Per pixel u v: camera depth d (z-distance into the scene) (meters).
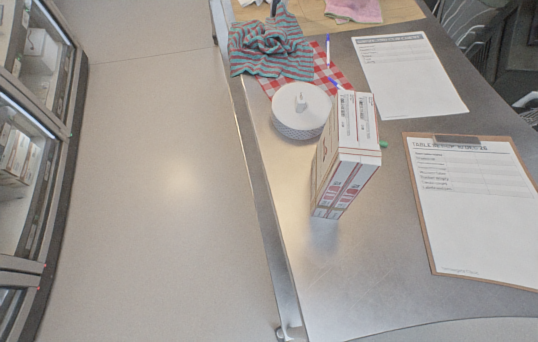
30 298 1.184
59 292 1.332
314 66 0.818
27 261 1.172
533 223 0.614
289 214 0.611
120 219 1.488
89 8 2.245
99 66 1.980
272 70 0.788
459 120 0.739
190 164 1.646
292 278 0.554
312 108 0.696
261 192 1.112
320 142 0.582
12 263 1.114
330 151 0.479
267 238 1.029
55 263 1.336
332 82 0.784
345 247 0.582
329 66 0.819
